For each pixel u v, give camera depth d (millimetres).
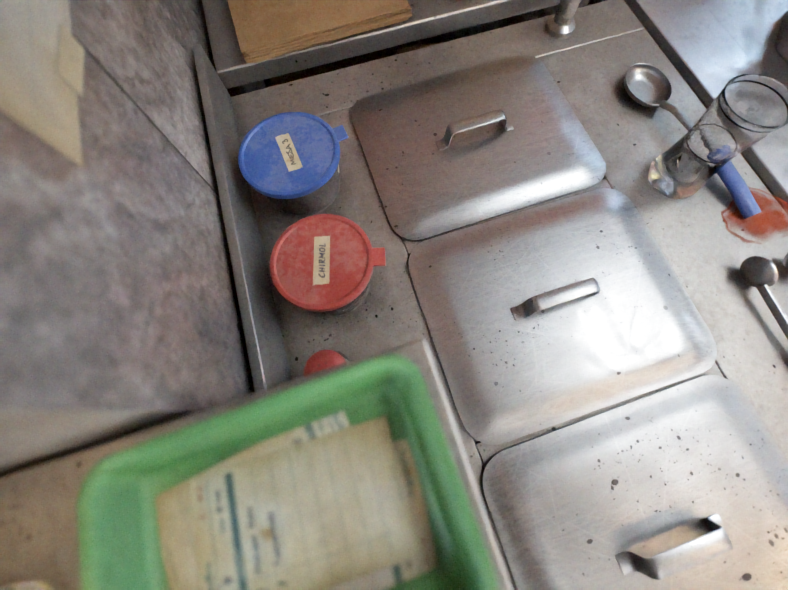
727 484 388
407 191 513
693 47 618
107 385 190
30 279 165
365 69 603
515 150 532
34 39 214
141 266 249
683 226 500
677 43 622
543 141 536
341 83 594
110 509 200
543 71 587
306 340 458
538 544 374
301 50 593
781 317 437
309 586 204
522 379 427
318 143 468
